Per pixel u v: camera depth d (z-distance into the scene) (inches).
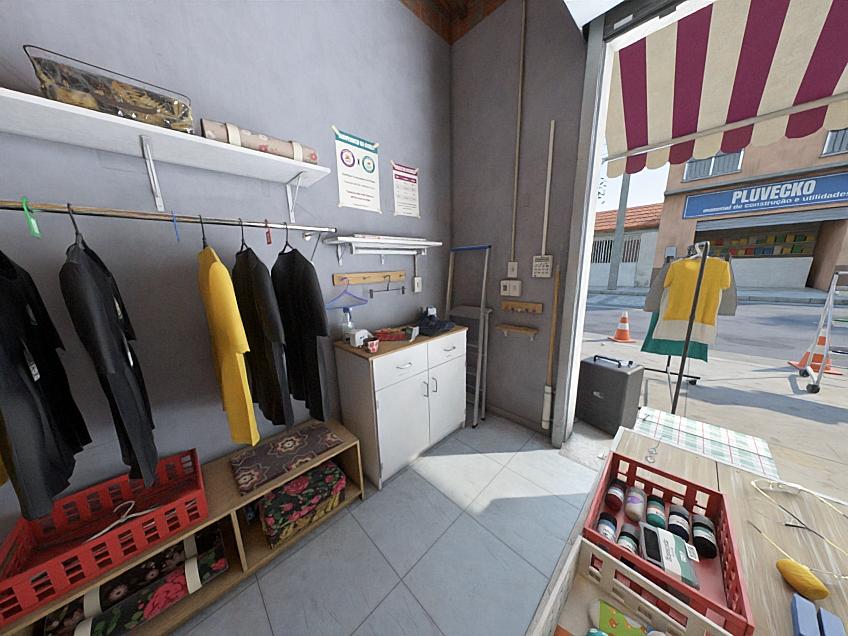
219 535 47.20
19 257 34.43
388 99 68.44
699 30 65.35
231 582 42.50
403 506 57.84
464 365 79.03
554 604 20.70
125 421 29.64
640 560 23.09
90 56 36.17
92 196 37.77
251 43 47.75
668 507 32.08
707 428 48.02
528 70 66.73
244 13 46.57
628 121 88.15
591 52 54.61
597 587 24.48
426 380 67.74
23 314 28.80
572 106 61.41
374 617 39.83
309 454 52.01
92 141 35.30
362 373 58.46
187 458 49.33
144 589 38.55
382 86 66.77
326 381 45.29
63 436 32.01
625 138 93.31
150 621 38.10
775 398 96.79
